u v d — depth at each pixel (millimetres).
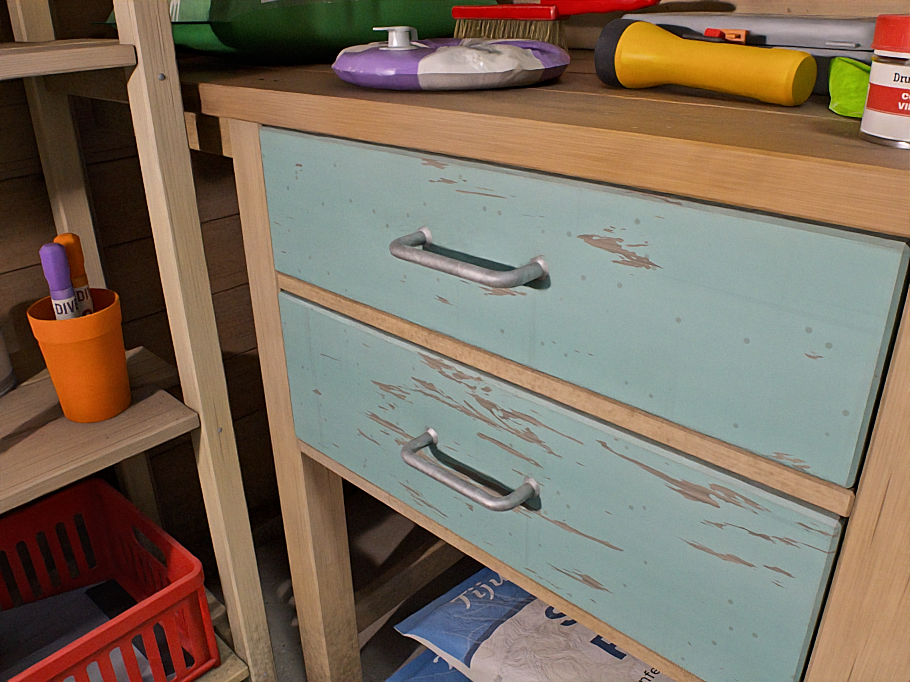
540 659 891
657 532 507
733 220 400
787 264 387
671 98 547
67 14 941
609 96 559
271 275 759
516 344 544
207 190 1159
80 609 1057
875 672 428
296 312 741
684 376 453
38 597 1134
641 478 502
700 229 415
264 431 1378
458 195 537
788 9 817
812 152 362
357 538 1407
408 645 1170
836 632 438
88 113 996
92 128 1006
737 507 456
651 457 490
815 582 434
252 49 812
